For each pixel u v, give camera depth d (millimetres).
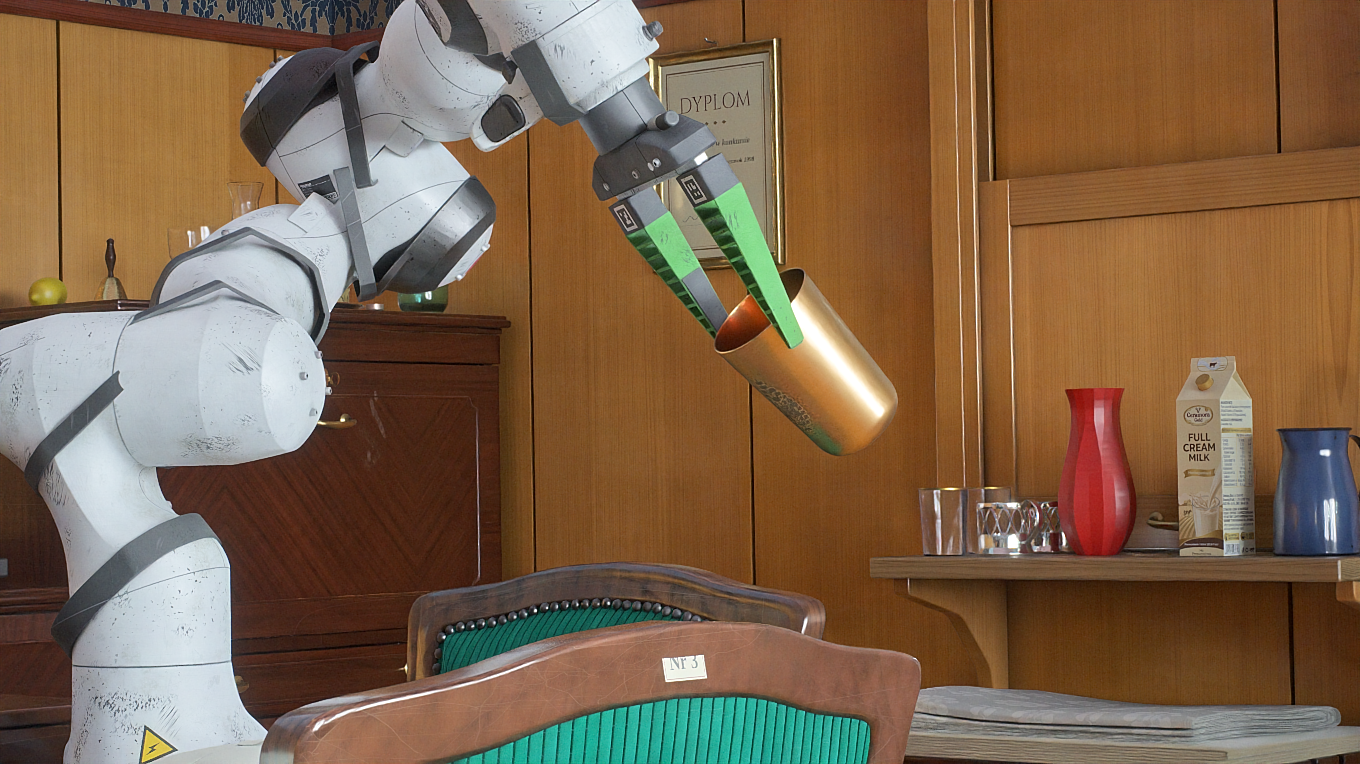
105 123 5002
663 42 4890
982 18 4471
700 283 1972
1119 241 4286
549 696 1348
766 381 1931
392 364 4876
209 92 5178
